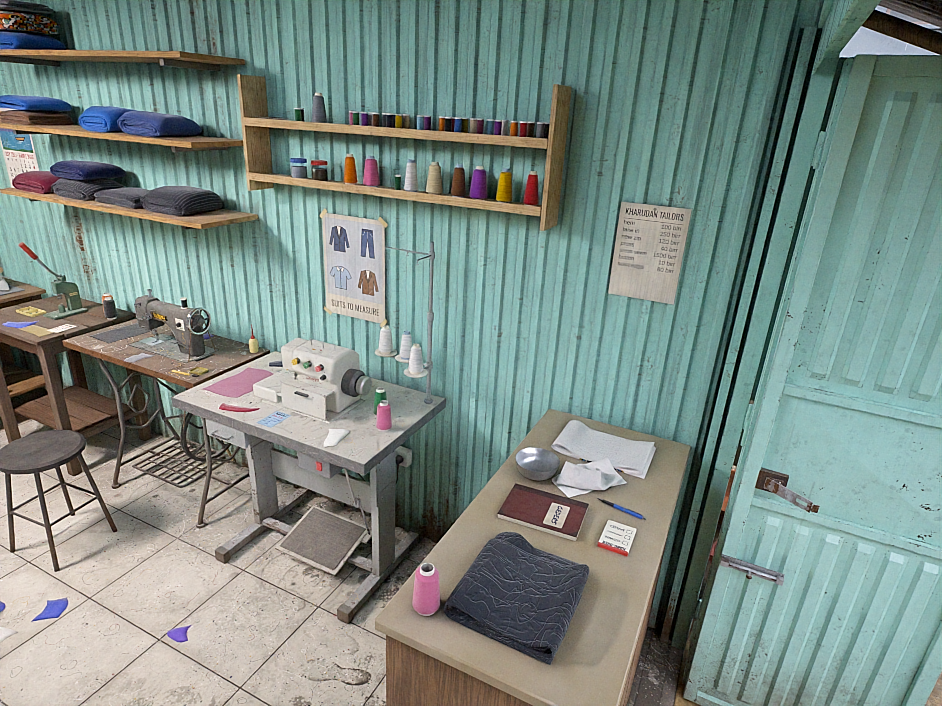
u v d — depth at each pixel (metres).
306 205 2.402
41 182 2.718
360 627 2.230
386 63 2.043
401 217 2.217
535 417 2.236
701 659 1.923
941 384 1.394
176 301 2.974
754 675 1.863
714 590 1.820
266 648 2.124
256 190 2.497
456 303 2.230
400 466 2.640
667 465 1.818
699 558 2.047
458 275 2.178
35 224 3.297
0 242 3.541
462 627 1.212
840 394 1.499
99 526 2.676
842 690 1.746
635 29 1.659
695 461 2.004
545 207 1.809
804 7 1.484
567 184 1.886
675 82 1.666
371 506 2.287
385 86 2.073
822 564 1.651
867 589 1.628
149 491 2.929
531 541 1.465
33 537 2.590
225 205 2.597
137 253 2.988
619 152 1.784
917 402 1.428
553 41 1.776
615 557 1.427
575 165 1.855
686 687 1.986
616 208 1.841
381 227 2.257
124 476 3.033
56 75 2.825
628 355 1.990
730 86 1.609
